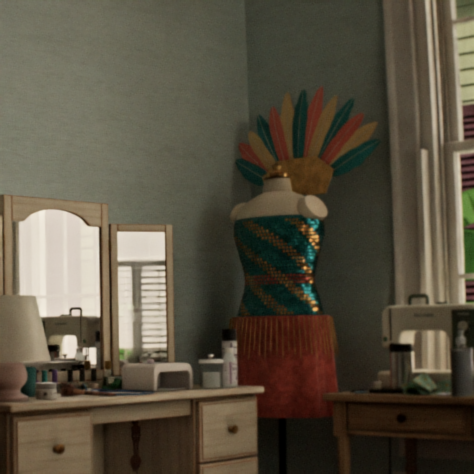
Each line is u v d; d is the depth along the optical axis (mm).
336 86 4410
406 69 4160
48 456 3236
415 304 4111
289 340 4046
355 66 4346
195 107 4501
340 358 4365
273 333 4069
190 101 4482
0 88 3817
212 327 4501
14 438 3159
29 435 3192
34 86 3922
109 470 3974
